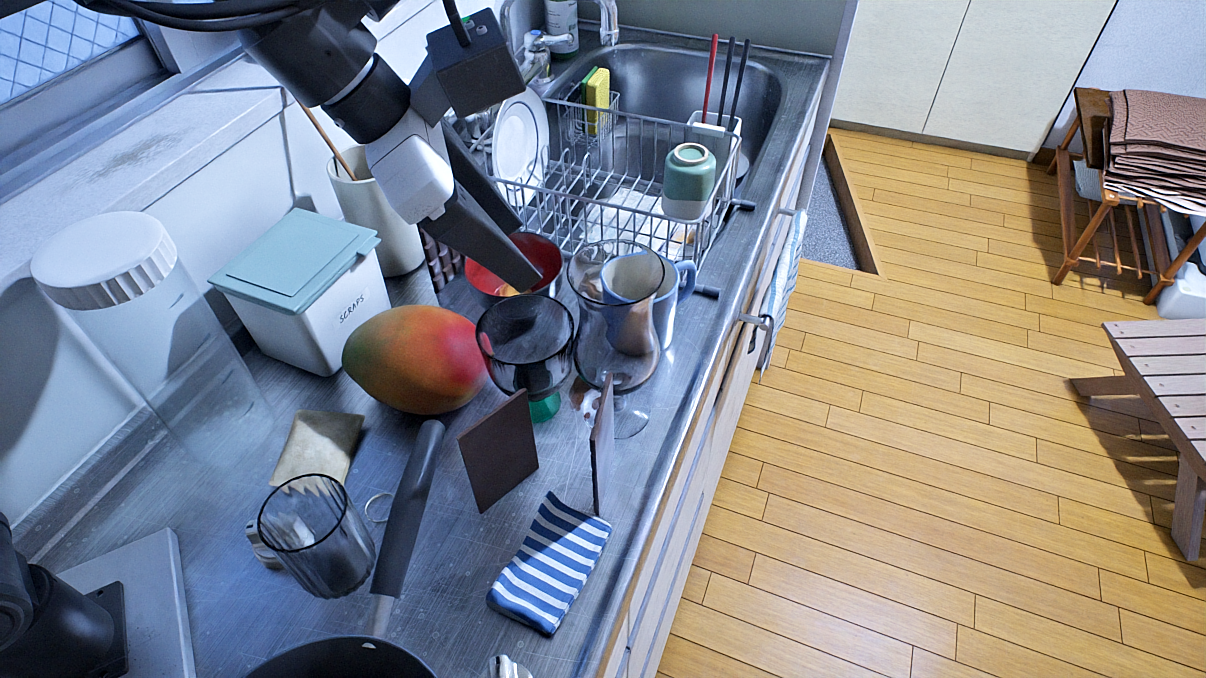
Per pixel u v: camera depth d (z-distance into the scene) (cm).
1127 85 218.8
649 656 95.6
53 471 61.4
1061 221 208.7
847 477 160.0
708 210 88.8
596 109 91.3
